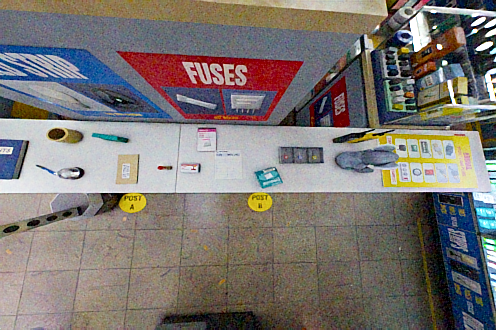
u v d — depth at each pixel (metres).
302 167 0.604
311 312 1.381
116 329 1.265
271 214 1.487
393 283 1.465
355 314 1.402
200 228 1.425
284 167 0.599
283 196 1.521
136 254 1.358
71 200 1.155
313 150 0.613
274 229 1.468
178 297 1.329
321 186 0.597
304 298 1.394
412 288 1.470
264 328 1.337
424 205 1.604
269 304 1.368
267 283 1.393
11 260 1.289
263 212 1.485
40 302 1.259
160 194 1.447
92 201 1.176
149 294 1.318
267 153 0.603
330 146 0.625
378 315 1.414
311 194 1.542
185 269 1.366
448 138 0.660
